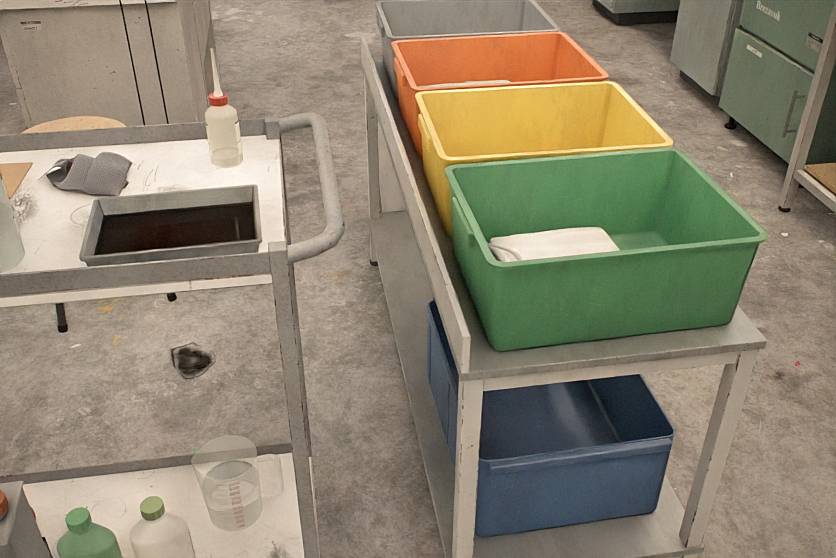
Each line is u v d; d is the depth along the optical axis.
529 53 1.908
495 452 1.660
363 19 4.644
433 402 1.788
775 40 2.975
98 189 1.123
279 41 4.324
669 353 1.193
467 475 1.275
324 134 1.204
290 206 2.852
